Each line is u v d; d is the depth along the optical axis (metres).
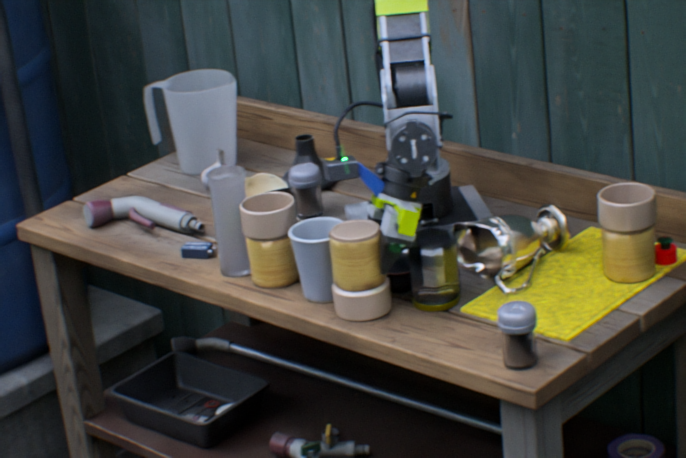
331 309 2.446
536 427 2.214
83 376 2.941
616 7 2.543
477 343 2.306
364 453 2.747
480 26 2.737
